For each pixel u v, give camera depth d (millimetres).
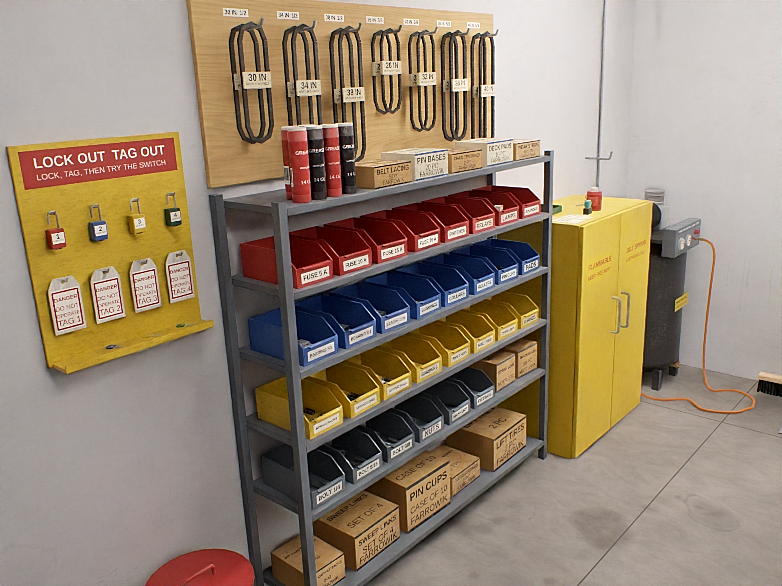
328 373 2542
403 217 2609
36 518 1875
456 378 3098
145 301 1979
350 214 2588
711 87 3926
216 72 2053
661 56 4060
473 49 2910
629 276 3499
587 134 3883
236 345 2242
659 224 4012
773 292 3965
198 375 2193
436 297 2544
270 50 2184
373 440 2525
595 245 3154
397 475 2722
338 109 2436
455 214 2668
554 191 3704
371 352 2626
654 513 2930
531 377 3164
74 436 1919
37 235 1750
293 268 2036
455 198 2873
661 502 3003
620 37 4002
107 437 1993
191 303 2116
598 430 3505
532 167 3500
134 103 1901
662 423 3676
